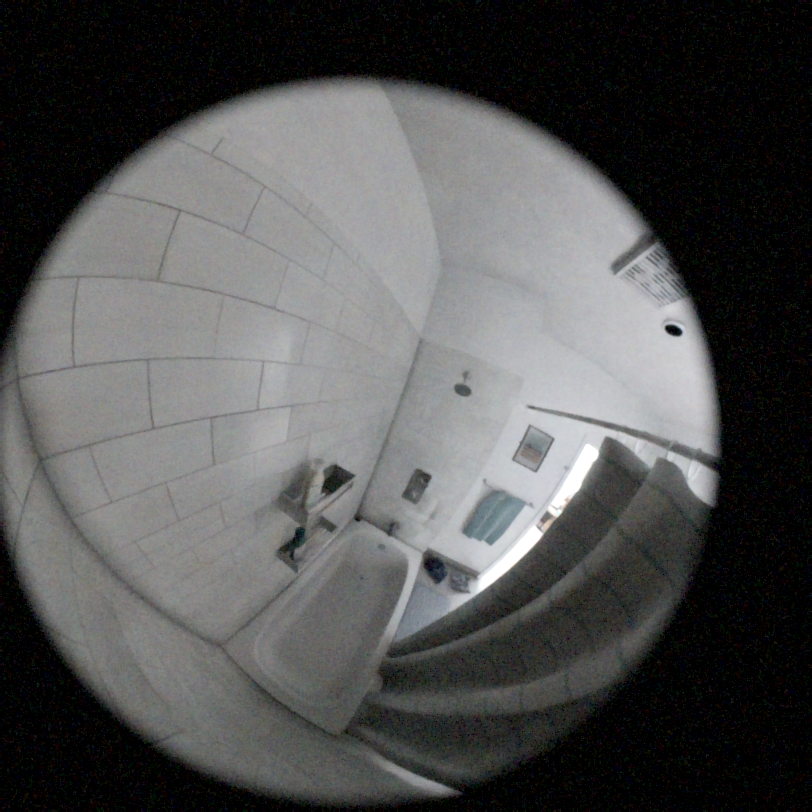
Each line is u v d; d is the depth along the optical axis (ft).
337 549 4.603
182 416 0.726
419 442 4.368
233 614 1.742
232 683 0.747
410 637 2.305
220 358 0.788
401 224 1.333
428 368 3.867
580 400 3.209
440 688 1.109
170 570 0.826
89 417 0.309
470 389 2.917
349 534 5.040
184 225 0.282
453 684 1.036
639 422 1.942
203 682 0.419
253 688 1.032
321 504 1.849
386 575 5.045
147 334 0.427
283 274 0.815
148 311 0.385
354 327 1.649
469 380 3.500
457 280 2.980
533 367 3.832
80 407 0.263
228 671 0.963
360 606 4.095
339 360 1.705
